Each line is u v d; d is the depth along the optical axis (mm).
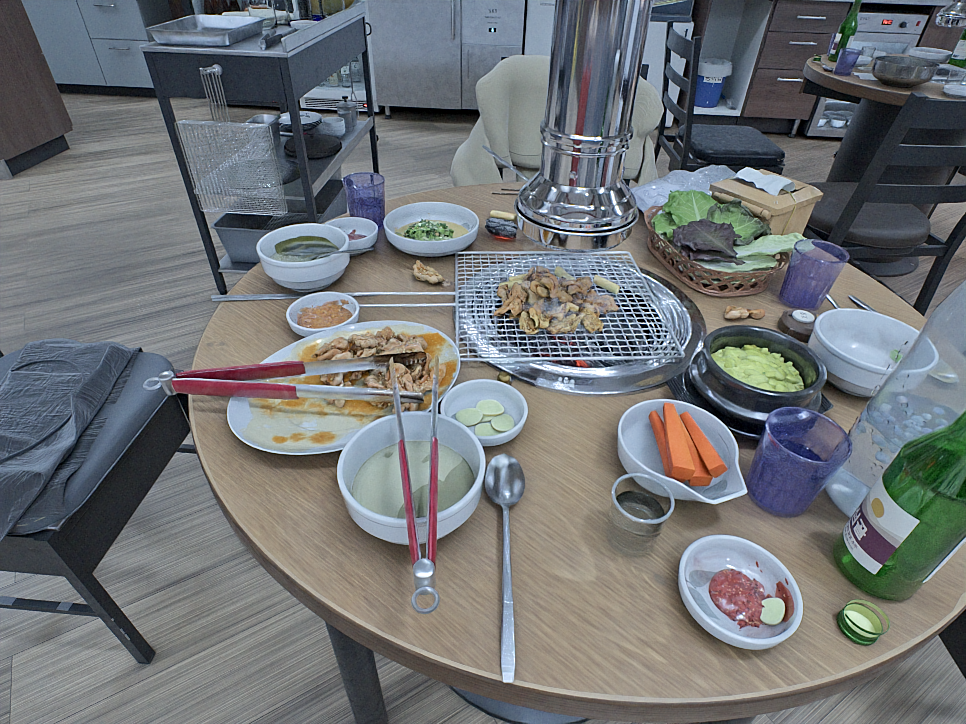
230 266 2107
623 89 571
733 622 437
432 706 1054
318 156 2171
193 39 1630
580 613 445
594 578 469
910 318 796
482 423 598
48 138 3212
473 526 506
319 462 560
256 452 568
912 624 445
